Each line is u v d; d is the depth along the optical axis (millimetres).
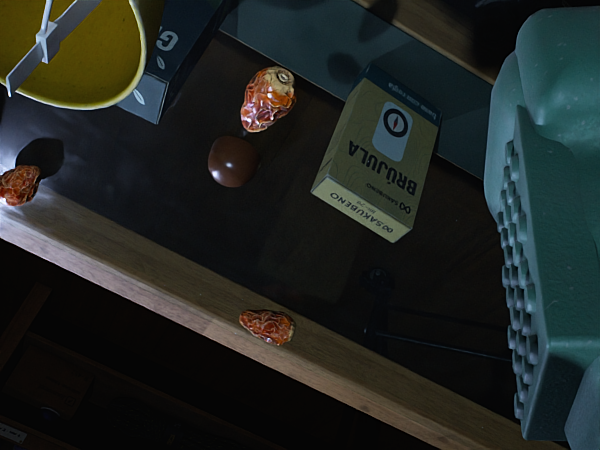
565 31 73
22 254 2515
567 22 74
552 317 61
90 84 314
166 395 2642
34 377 2536
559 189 70
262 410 2986
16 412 3888
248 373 2754
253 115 355
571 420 69
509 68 80
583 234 66
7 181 466
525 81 76
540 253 66
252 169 403
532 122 75
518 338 73
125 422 2677
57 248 552
